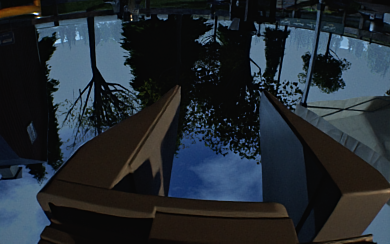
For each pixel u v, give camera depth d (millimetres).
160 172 84
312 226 53
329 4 3391
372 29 2683
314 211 54
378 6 1087
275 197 83
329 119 2012
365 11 2598
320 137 67
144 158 63
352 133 1943
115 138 63
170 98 95
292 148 71
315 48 1479
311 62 1542
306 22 4516
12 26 3699
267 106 100
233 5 3400
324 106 1889
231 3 3349
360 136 1932
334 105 1917
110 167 51
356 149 1209
